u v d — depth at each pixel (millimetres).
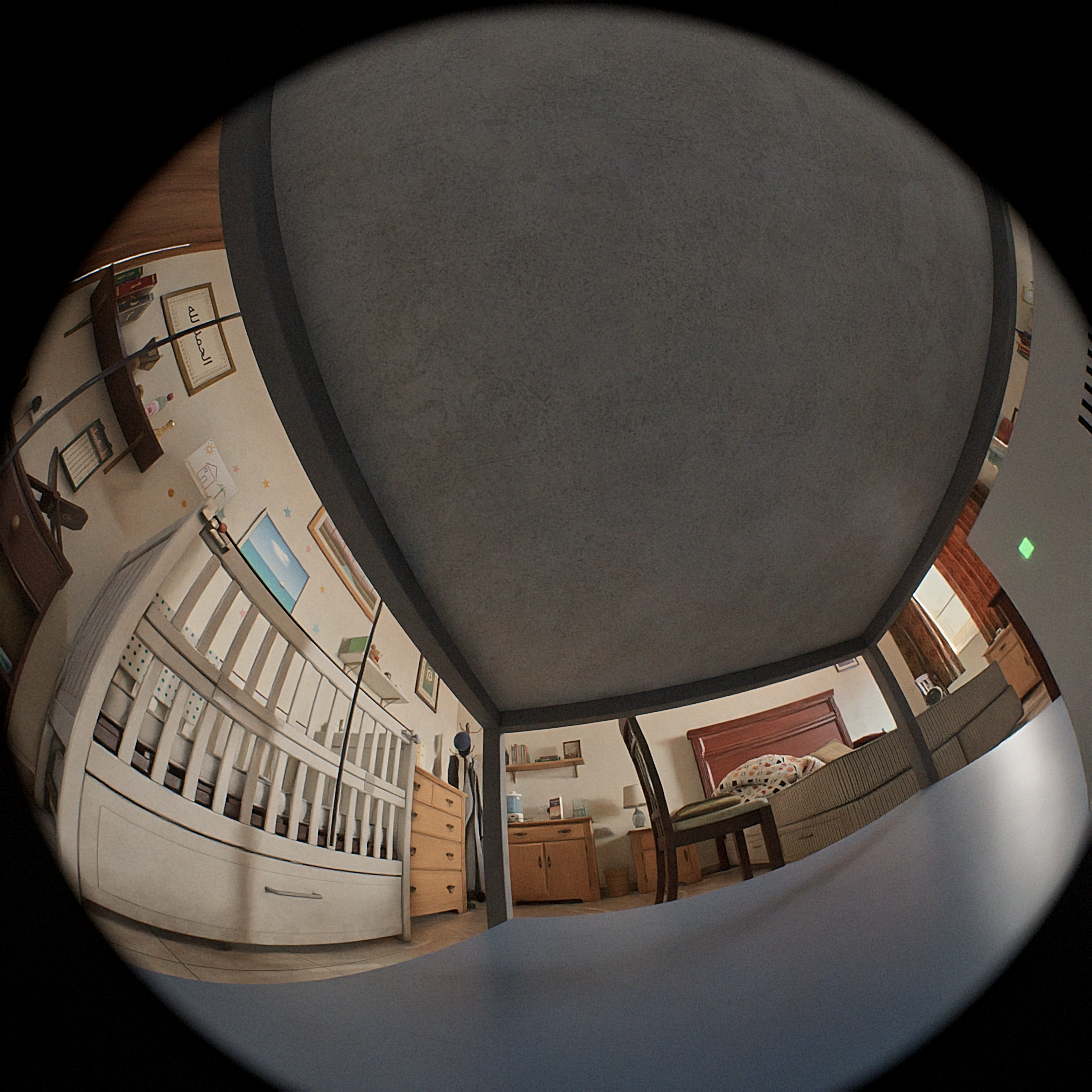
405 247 202
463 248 214
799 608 659
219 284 670
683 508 455
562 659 686
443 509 421
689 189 174
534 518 446
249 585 655
